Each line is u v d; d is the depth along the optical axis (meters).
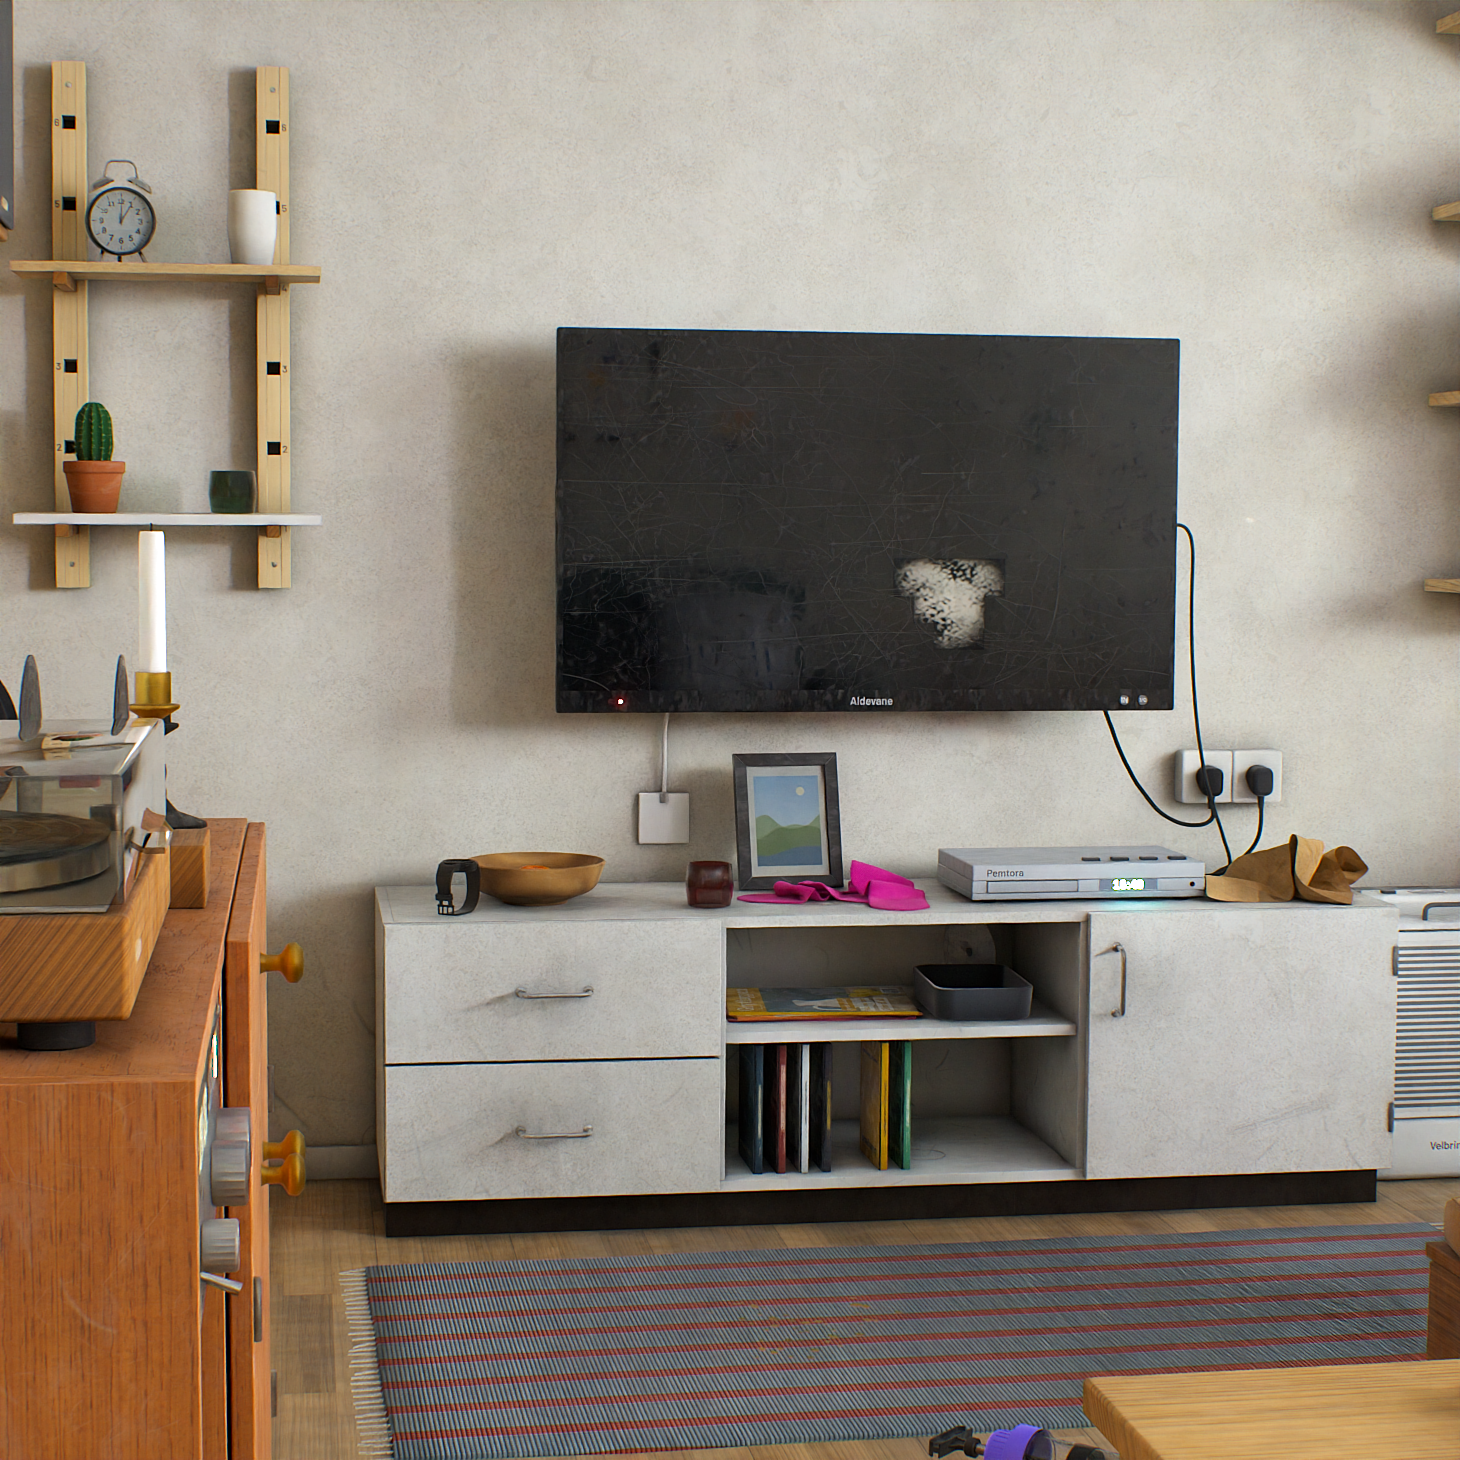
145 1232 1.291
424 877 4.134
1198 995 3.904
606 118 4.089
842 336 4.019
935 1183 3.881
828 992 4.083
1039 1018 3.955
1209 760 4.276
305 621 4.076
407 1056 3.731
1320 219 4.276
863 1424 2.996
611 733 4.162
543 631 4.133
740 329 4.145
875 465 4.042
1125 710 4.134
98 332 3.996
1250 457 4.288
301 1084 4.128
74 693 4.031
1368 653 4.344
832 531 4.039
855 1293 3.517
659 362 3.979
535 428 4.108
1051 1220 3.915
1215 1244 3.767
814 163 4.144
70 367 3.989
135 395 4.012
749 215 4.134
